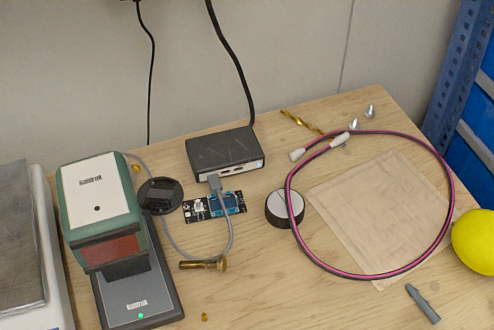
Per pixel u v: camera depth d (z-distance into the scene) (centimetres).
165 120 70.0
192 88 67.4
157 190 61.3
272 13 62.7
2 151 62.3
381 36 73.2
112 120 66.2
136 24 56.5
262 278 53.8
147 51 60.1
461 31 69.1
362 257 55.1
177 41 60.7
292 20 64.8
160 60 61.9
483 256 48.8
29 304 42.4
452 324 48.7
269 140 68.1
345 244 56.4
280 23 64.5
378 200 60.6
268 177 63.6
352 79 78.3
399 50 77.1
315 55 71.3
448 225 57.0
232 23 61.7
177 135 73.1
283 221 56.9
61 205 38.3
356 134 68.1
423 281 52.7
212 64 65.6
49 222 53.0
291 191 59.3
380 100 73.7
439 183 62.4
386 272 53.0
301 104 73.1
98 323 50.0
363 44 73.1
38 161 66.2
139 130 69.5
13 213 49.5
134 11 55.1
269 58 68.5
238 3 59.7
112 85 61.9
